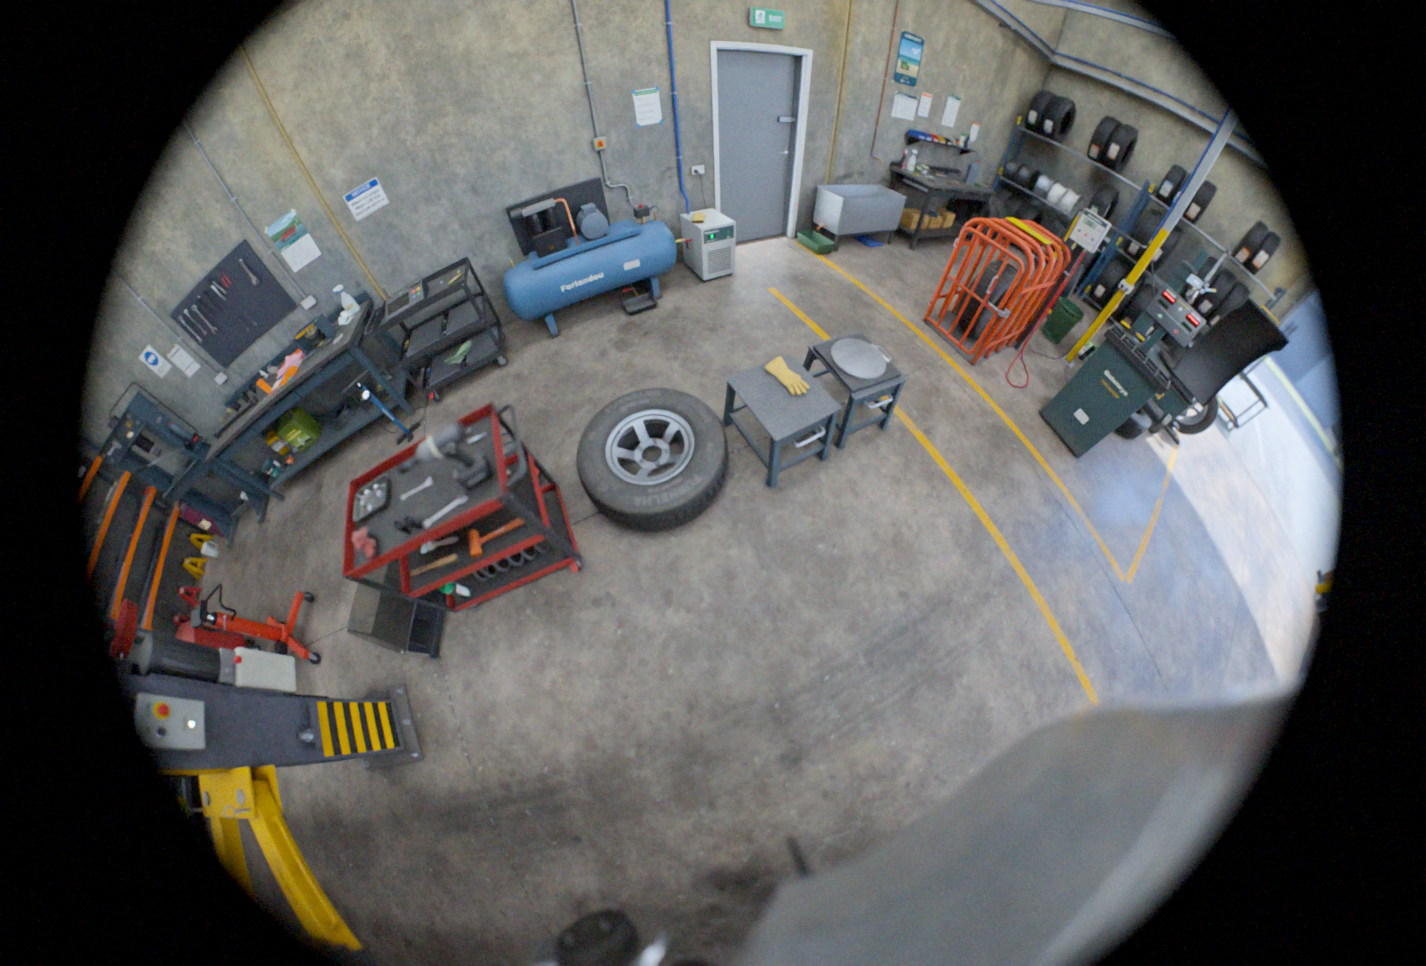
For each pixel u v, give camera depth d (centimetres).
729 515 186.4
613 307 288.4
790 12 142.2
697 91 188.7
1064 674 122.0
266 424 149.9
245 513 190.2
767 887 88.9
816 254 333.3
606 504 162.7
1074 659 124.9
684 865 96.6
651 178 241.9
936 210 355.1
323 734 74.3
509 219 201.0
